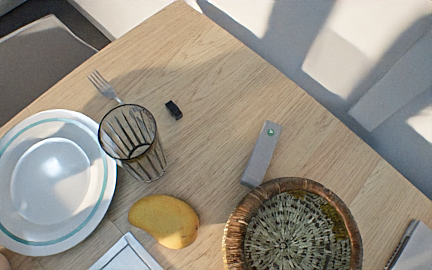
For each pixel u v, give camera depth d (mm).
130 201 444
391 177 470
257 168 450
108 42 1505
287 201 439
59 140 474
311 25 467
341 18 410
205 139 491
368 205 449
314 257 404
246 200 375
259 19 556
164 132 494
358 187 461
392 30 357
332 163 479
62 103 512
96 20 1469
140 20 1019
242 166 473
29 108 506
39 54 576
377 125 474
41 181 443
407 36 346
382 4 343
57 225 411
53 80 649
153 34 585
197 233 399
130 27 1151
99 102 515
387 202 451
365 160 482
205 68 551
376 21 367
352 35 416
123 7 1052
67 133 472
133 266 402
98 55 560
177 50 568
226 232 374
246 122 506
